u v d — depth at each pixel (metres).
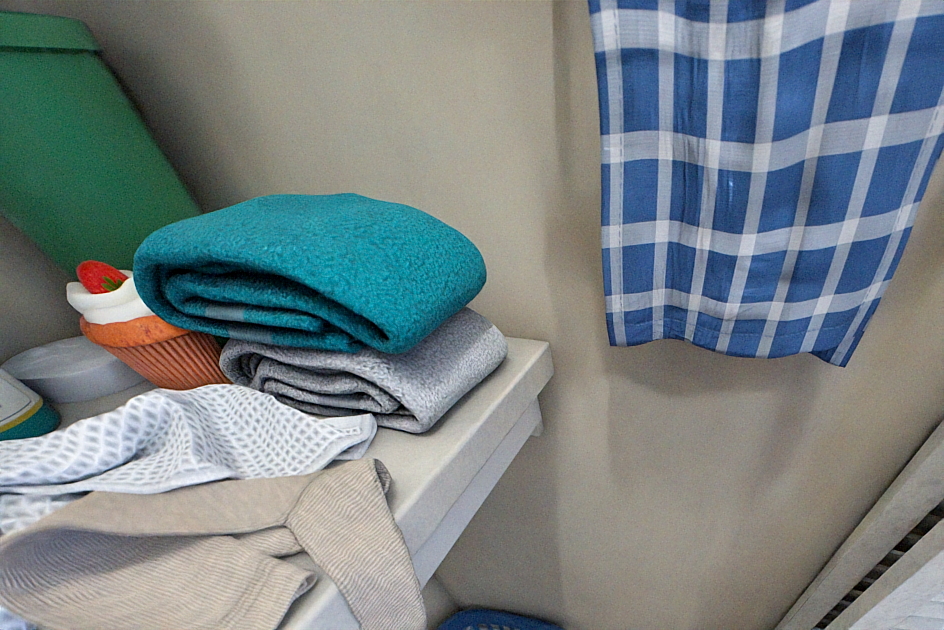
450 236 0.254
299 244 0.193
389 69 0.243
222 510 0.194
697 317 0.268
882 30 0.159
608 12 0.175
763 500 0.466
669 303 0.270
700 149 0.201
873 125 0.179
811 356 0.323
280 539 0.190
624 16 0.174
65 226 0.256
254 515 0.193
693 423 0.401
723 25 0.169
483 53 0.229
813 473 0.417
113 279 0.240
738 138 0.195
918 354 0.304
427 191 0.291
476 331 0.295
